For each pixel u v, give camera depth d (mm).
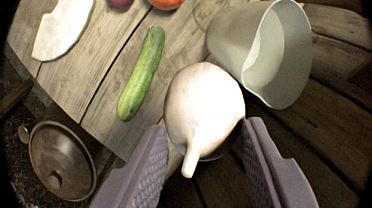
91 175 501
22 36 230
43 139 394
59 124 428
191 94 98
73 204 816
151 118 387
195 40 365
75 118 331
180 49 361
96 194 55
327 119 270
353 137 202
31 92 885
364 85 195
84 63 307
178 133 102
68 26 254
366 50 229
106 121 357
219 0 352
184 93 100
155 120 391
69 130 445
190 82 101
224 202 370
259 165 65
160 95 378
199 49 373
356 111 214
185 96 99
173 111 103
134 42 329
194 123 96
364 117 192
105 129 361
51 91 295
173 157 434
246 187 350
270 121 393
